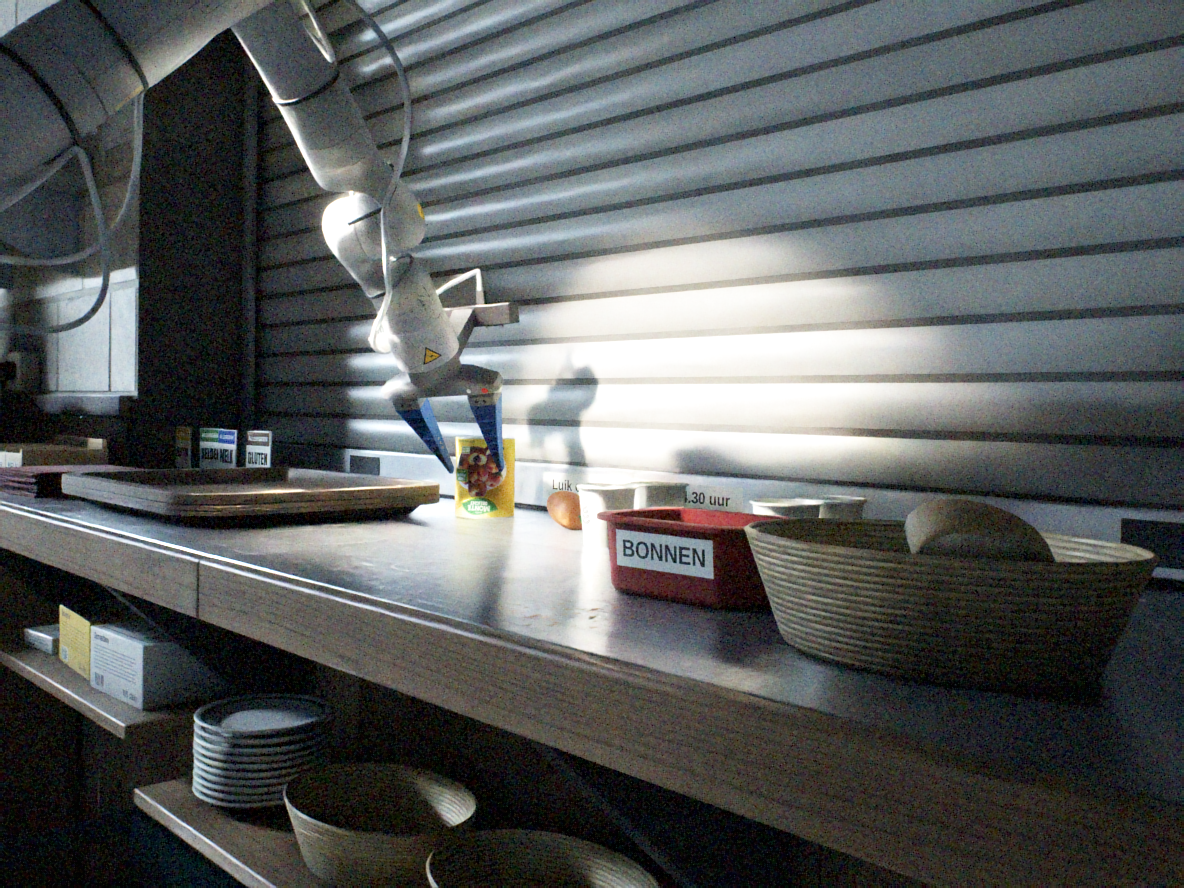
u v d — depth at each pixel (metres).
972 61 1.035
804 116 1.180
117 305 2.034
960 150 1.049
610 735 0.597
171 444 2.014
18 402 2.423
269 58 1.035
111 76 0.879
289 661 1.478
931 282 1.066
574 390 1.446
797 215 1.183
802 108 1.178
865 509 1.116
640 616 0.750
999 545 0.547
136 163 0.951
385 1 1.780
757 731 0.523
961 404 1.043
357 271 1.180
